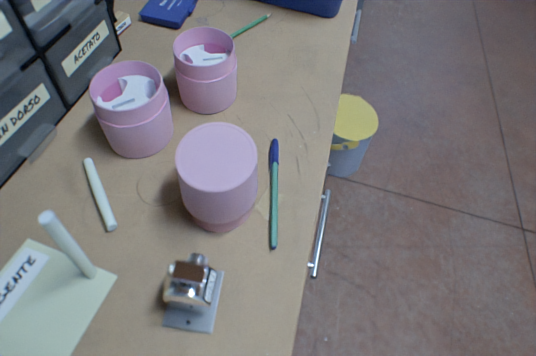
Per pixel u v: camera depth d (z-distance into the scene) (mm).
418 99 1980
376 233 1448
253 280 356
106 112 375
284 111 503
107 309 326
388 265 1370
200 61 467
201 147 352
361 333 1211
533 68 2271
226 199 335
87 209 385
